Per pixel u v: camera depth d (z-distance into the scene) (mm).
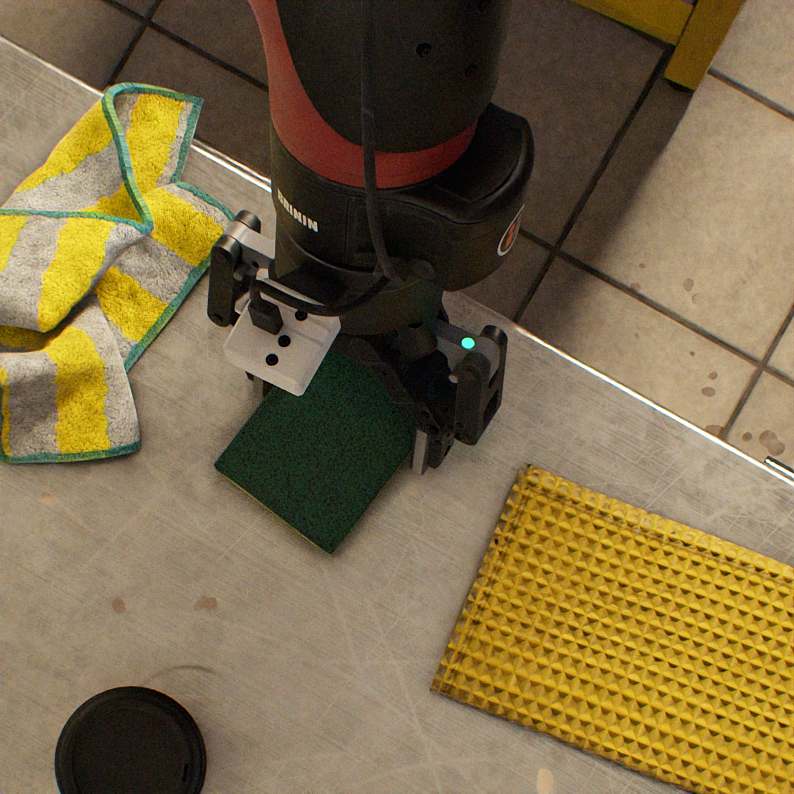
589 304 2017
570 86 2032
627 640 1140
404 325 1020
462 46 870
